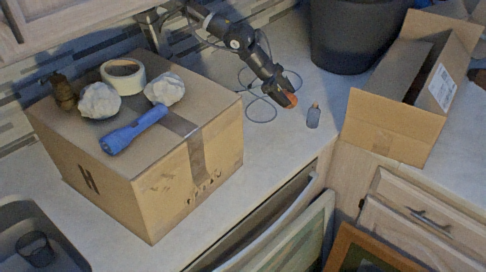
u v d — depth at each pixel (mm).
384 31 1400
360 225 1519
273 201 1203
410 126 1095
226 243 1112
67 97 925
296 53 1619
